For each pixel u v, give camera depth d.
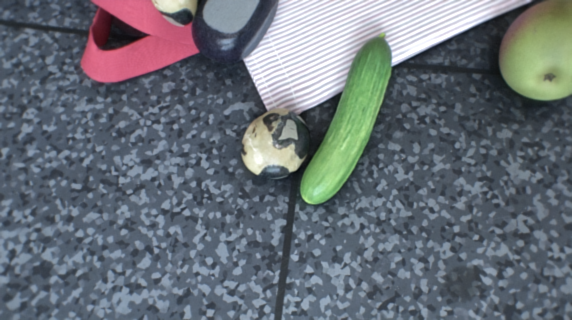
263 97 0.429
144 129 0.428
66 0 0.480
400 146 0.418
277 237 0.390
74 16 0.473
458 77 0.442
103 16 0.444
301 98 0.431
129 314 0.371
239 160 0.415
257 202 0.401
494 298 0.371
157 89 0.442
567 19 0.371
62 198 0.405
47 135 0.427
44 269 0.384
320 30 0.450
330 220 0.394
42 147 0.423
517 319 0.365
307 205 0.399
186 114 0.433
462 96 0.434
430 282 0.375
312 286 0.375
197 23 0.409
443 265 0.380
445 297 0.371
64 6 0.477
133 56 0.429
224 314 0.369
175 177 0.410
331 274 0.378
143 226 0.395
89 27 0.468
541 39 0.374
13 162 0.418
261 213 0.397
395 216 0.395
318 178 0.375
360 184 0.405
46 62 0.454
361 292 0.373
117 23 0.469
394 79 0.442
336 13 0.456
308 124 0.427
